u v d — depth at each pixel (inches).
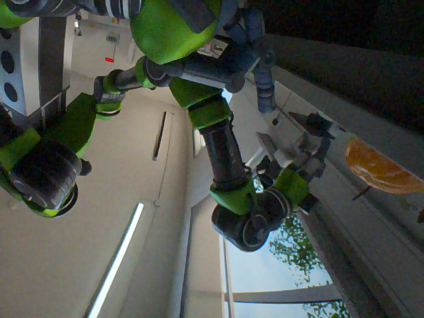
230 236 3.03
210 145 6.94
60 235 33.97
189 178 60.50
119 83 19.43
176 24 3.30
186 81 9.12
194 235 25.13
